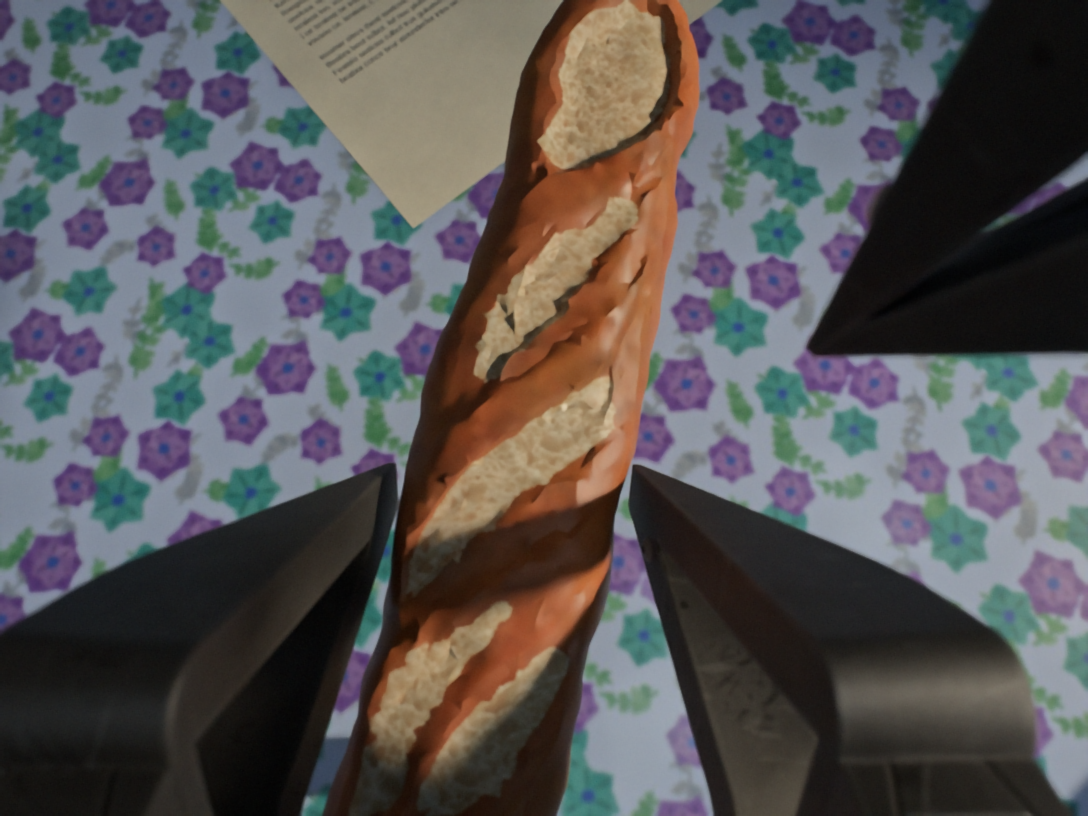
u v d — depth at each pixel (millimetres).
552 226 136
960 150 57
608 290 134
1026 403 301
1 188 337
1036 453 296
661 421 303
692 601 120
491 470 127
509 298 133
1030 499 292
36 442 308
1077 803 266
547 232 136
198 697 71
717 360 309
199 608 77
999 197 57
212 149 339
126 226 331
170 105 345
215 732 101
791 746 102
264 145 338
